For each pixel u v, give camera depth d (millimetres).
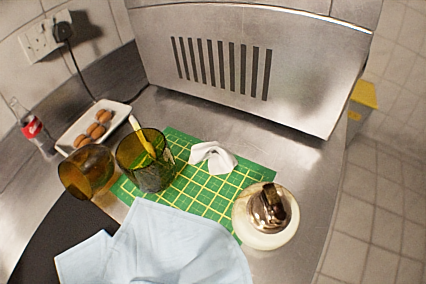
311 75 254
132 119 400
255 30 249
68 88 422
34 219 261
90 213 271
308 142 344
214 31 284
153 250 235
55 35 308
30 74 321
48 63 355
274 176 300
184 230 252
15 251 210
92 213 271
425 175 1127
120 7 464
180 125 396
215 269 197
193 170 318
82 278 200
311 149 333
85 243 236
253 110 369
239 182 298
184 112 423
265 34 246
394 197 1074
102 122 408
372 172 1241
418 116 1033
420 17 593
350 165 1307
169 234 248
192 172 316
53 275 195
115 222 261
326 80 245
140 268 210
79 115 462
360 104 1042
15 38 241
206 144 325
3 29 199
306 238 233
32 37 265
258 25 241
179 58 368
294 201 225
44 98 368
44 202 287
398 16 710
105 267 205
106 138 379
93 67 467
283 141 350
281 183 294
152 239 246
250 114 404
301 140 348
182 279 175
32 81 333
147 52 402
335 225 1034
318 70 242
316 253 218
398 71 958
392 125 1250
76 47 409
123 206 283
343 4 160
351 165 1306
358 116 1110
